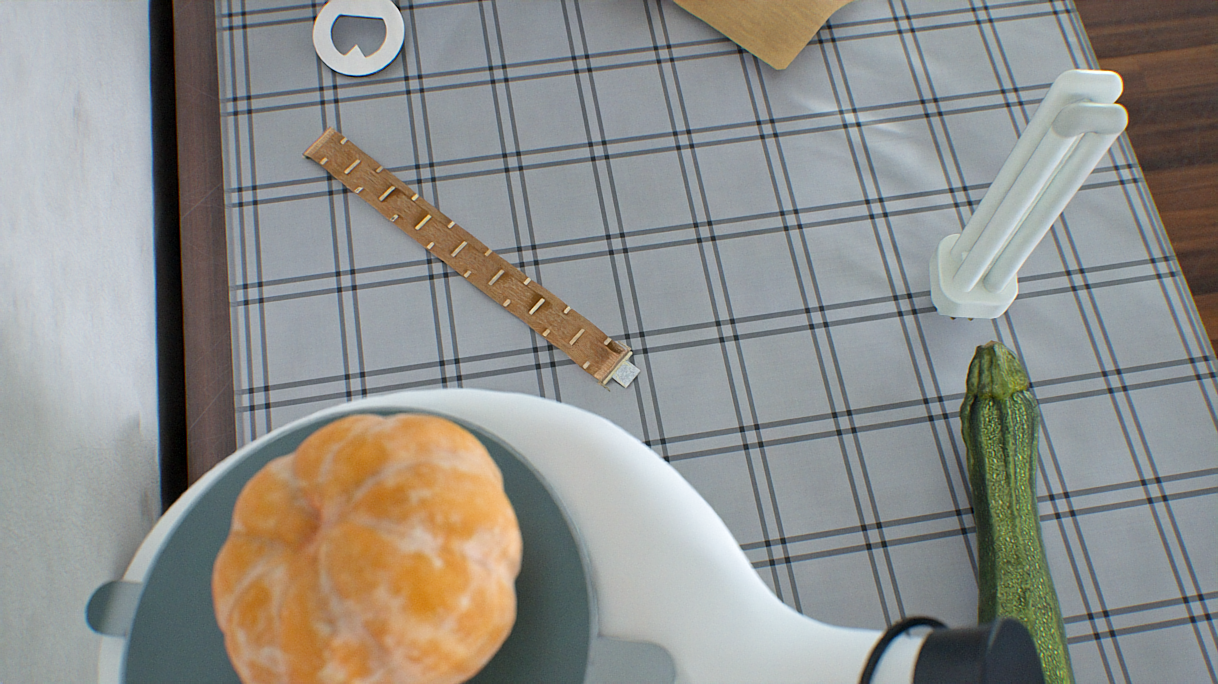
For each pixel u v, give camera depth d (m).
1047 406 0.529
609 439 0.261
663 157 0.575
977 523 0.491
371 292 0.542
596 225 0.559
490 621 0.210
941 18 0.613
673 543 0.248
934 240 0.561
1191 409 0.531
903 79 0.597
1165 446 0.523
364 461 0.215
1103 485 0.515
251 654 0.208
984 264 0.488
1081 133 0.402
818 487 0.511
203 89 0.584
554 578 0.244
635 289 0.547
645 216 0.562
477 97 0.586
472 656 0.210
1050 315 0.547
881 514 0.507
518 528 0.227
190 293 0.540
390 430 0.219
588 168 0.572
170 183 0.599
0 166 0.386
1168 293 0.554
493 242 0.554
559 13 0.608
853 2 0.616
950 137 0.585
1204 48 1.735
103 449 0.444
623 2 0.612
